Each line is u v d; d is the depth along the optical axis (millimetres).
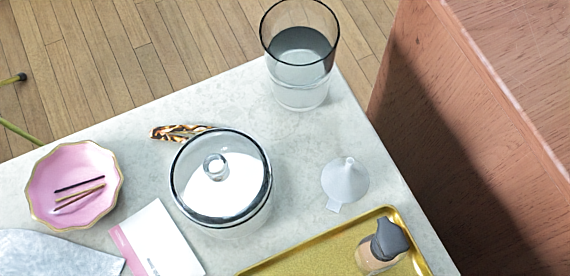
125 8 1474
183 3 1479
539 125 395
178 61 1408
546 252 482
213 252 461
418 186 739
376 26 1443
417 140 666
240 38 1434
